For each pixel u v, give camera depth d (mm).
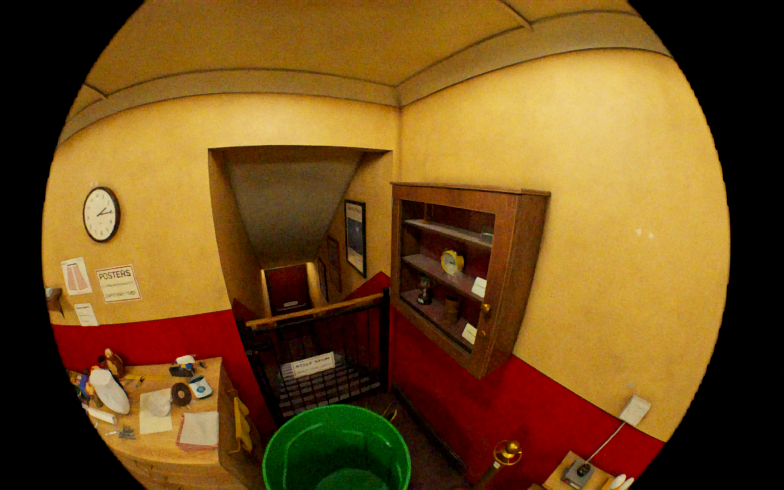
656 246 350
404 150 1297
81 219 514
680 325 262
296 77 901
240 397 1195
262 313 2764
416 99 1107
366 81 1039
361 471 1139
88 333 569
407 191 983
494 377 889
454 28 561
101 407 352
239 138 908
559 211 605
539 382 689
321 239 3234
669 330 296
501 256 610
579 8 264
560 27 378
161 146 722
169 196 803
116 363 640
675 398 193
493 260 637
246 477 670
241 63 703
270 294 5034
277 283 5071
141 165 687
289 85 924
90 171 501
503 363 844
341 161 1692
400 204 1070
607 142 431
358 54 772
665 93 209
